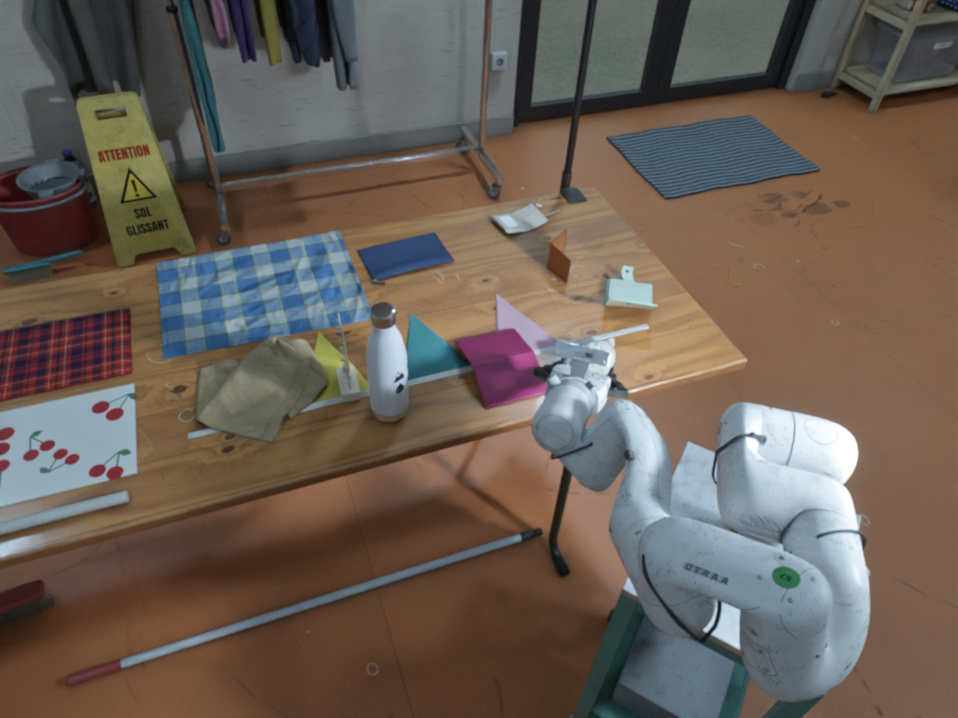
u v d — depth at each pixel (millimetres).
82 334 1431
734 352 1470
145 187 2683
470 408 1334
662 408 2357
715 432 2291
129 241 2746
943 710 1698
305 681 1692
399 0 3043
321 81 3162
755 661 729
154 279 1570
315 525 1994
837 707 1694
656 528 778
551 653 1761
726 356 1461
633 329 1509
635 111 3921
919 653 1795
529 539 1975
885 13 3809
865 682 1738
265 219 3051
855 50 4139
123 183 2647
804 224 3177
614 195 3292
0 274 2725
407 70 3267
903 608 1881
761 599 684
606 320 1527
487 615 1825
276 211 3097
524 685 1704
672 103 4010
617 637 1189
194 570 1884
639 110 3932
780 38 3993
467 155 3507
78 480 1184
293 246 1673
